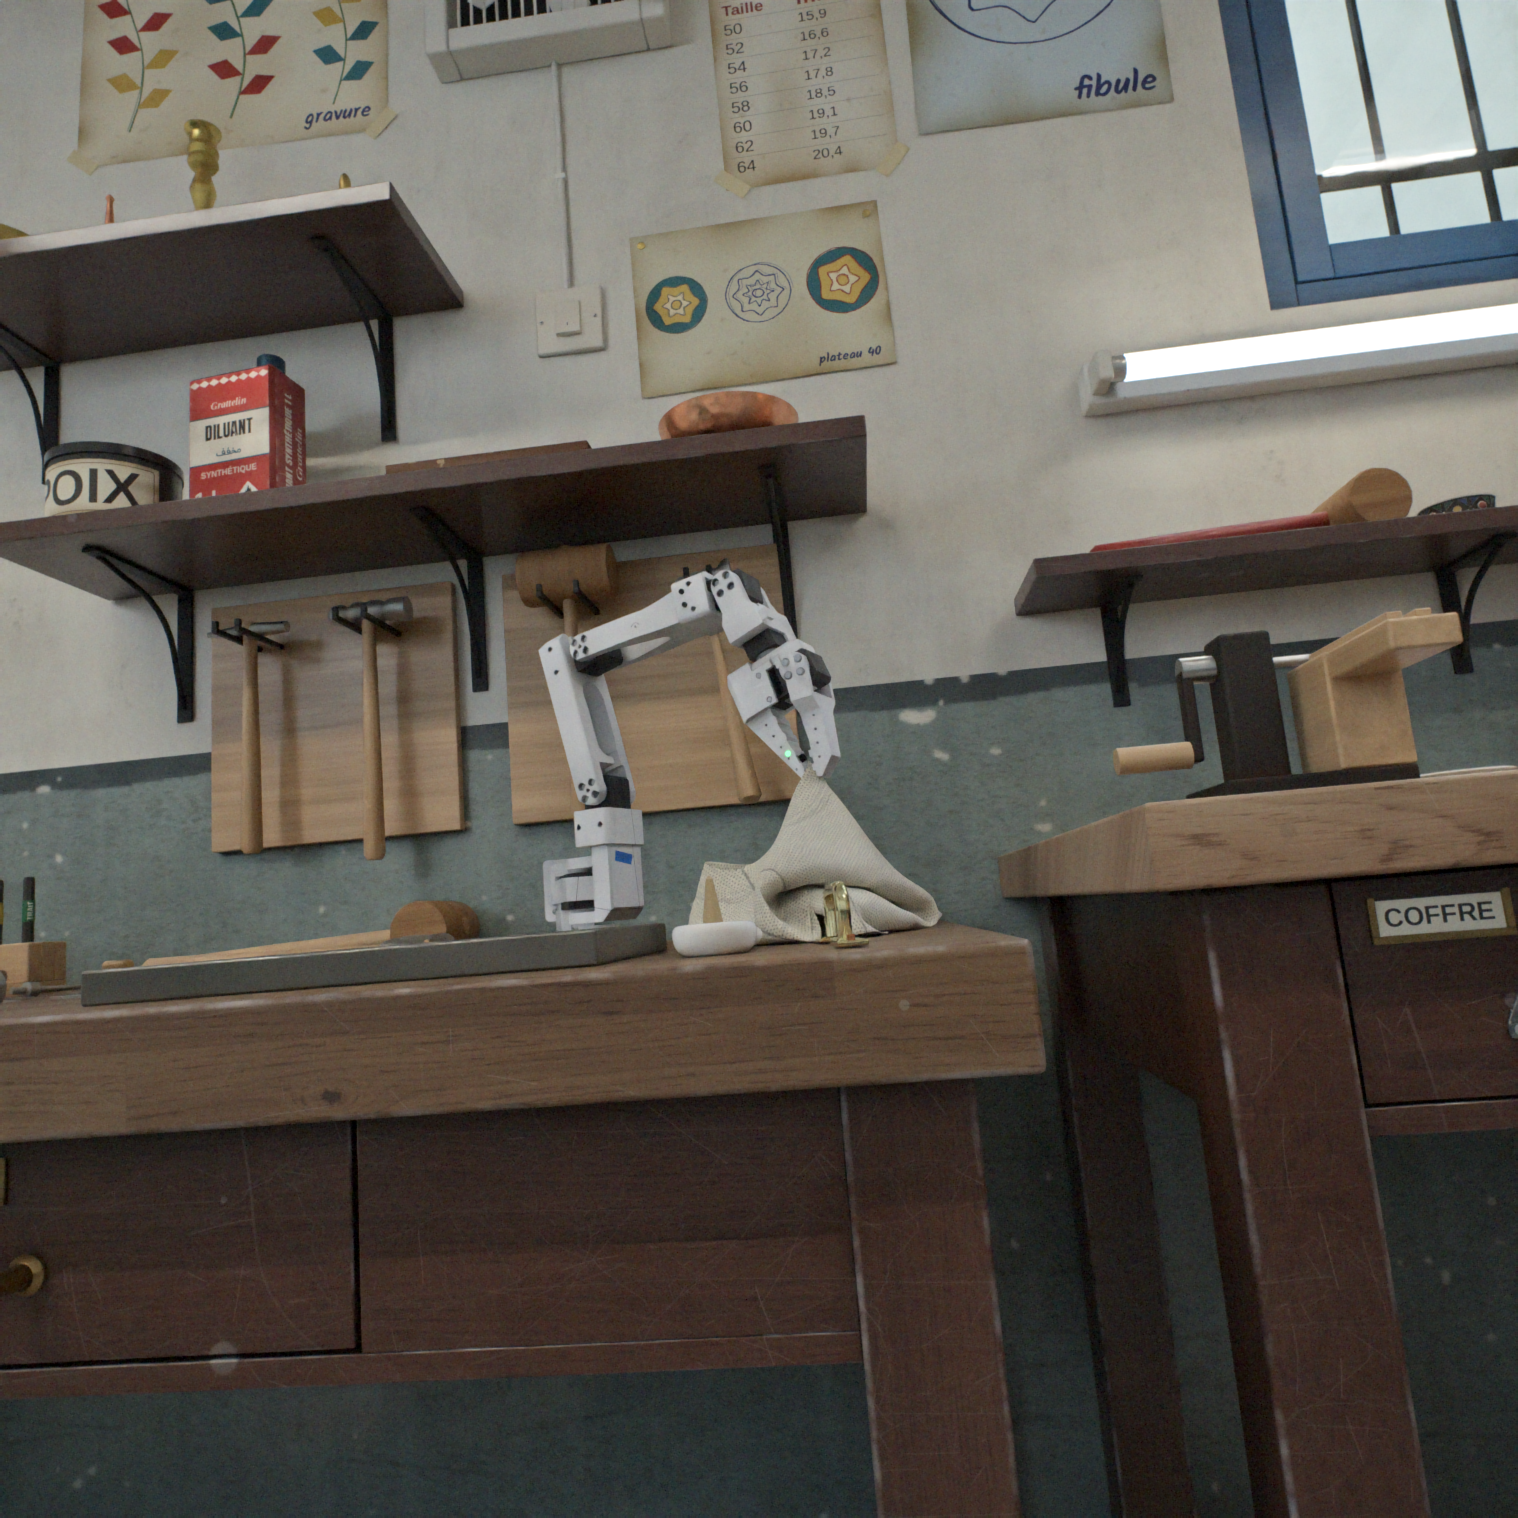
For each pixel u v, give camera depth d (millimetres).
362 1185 524
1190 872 518
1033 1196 1065
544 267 1275
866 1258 489
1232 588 1112
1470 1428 995
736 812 1153
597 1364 500
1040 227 1216
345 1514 1089
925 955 477
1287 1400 507
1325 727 583
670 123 1285
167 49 1377
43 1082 512
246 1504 1101
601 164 1287
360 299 1236
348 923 1181
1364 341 1088
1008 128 1238
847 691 1160
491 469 1024
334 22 1356
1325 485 1138
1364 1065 530
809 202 1251
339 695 1205
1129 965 772
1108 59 1235
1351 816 514
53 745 1251
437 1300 512
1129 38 1236
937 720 1145
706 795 1144
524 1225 513
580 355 1253
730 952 573
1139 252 1199
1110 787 1115
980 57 1253
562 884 828
